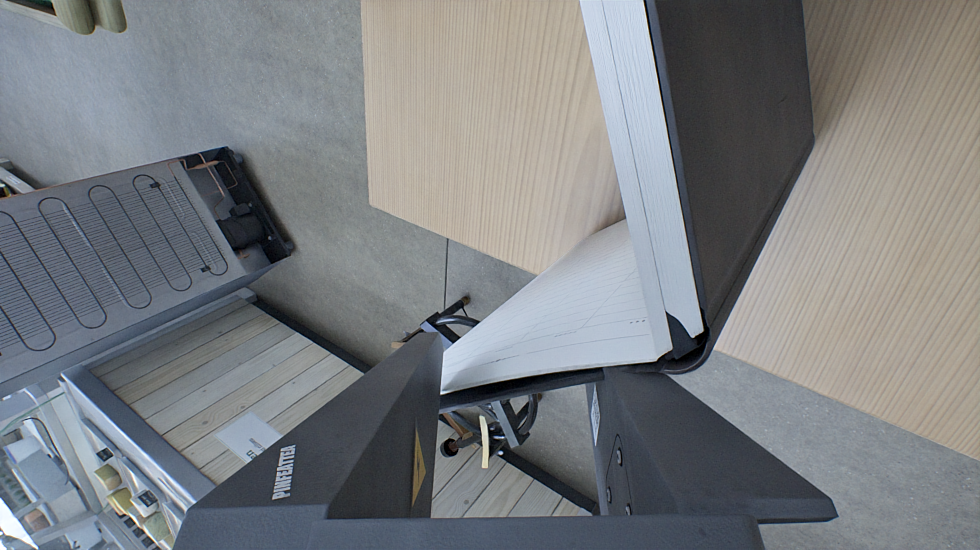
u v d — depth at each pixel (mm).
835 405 1181
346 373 2077
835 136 227
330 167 1851
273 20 1716
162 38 2127
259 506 68
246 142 2084
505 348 165
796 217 248
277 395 1947
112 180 1771
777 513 63
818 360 269
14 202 1575
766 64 151
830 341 262
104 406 1817
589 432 1651
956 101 201
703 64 102
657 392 102
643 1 85
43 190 1632
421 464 125
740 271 119
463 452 1802
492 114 321
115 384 1921
